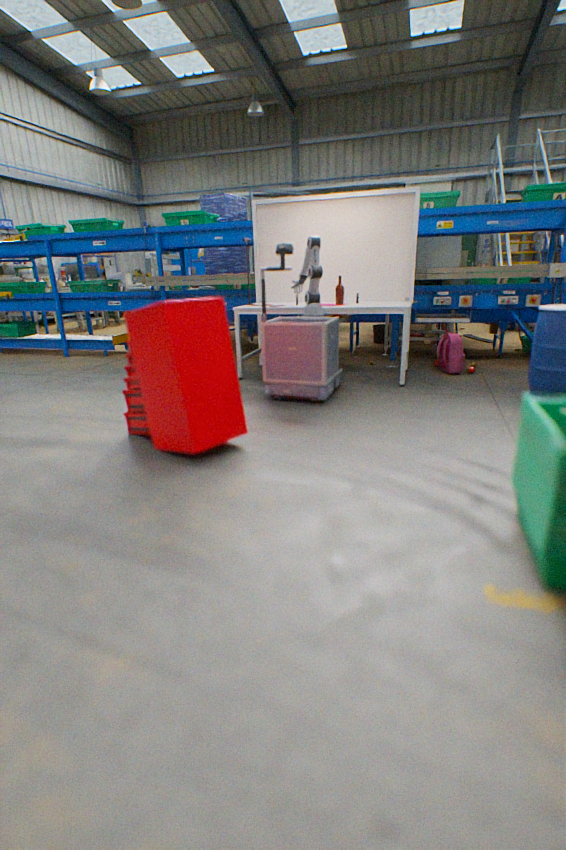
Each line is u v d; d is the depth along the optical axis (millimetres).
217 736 1122
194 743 1107
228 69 11187
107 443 3117
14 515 2205
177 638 1428
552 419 1900
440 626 1443
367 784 1008
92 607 1574
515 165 11685
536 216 4425
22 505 2300
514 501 2187
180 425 2710
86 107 12368
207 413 2744
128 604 1583
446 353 4781
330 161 12938
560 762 1040
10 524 2125
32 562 1835
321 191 13256
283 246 3551
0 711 1205
